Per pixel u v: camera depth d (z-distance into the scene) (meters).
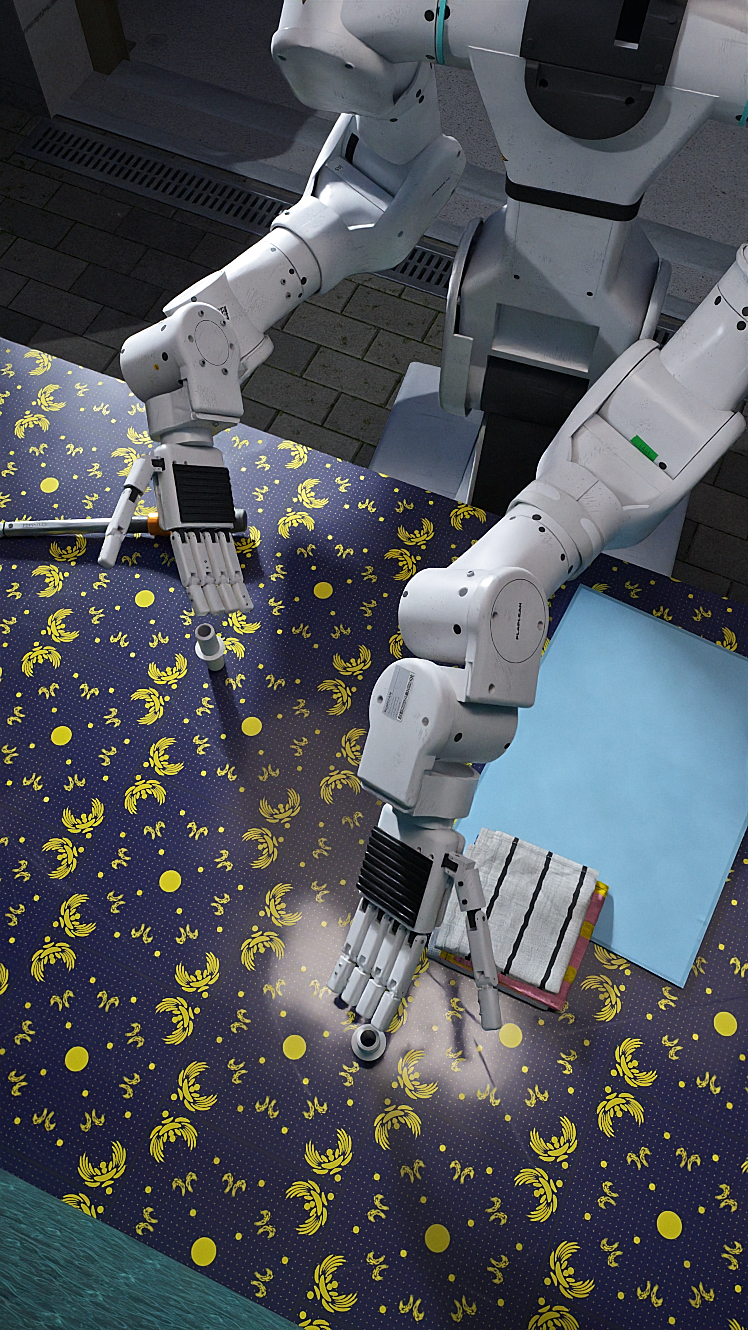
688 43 0.741
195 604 0.988
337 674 1.063
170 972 0.936
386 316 2.294
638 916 0.951
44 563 1.122
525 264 0.990
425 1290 0.828
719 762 1.014
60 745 1.031
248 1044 0.909
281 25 0.843
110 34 2.590
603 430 0.905
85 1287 0.635
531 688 0.800
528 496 0.860
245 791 1.009
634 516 0.884
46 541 1.134
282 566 1.119
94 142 2.547
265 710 1.046
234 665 1.068
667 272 1.030
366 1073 0.898
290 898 0.964
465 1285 0.829
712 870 0.968
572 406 1.165
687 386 0.886
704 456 0.878
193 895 0.966
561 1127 0.878
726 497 2.082
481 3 0.762
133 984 0.931
